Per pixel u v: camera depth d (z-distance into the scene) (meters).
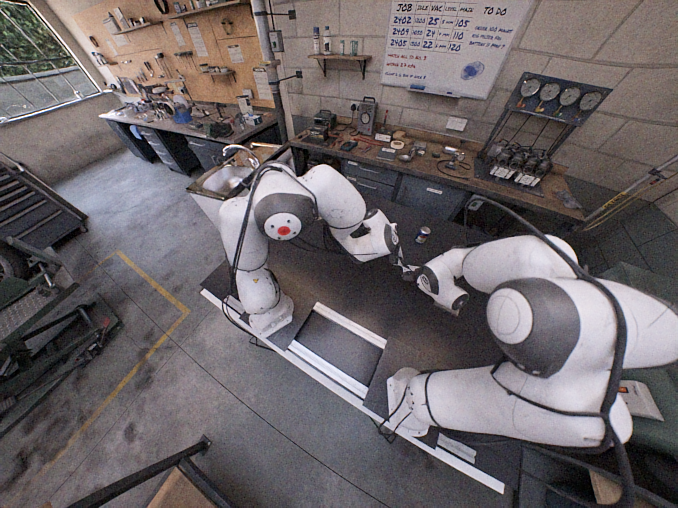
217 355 1.381
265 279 0.540
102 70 3.069
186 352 1.392
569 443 0.160
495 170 1.174
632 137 0.943
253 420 1.139
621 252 1.191
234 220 0.349
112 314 1.536
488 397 0.249
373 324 0.844
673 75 0.751
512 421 0.210
